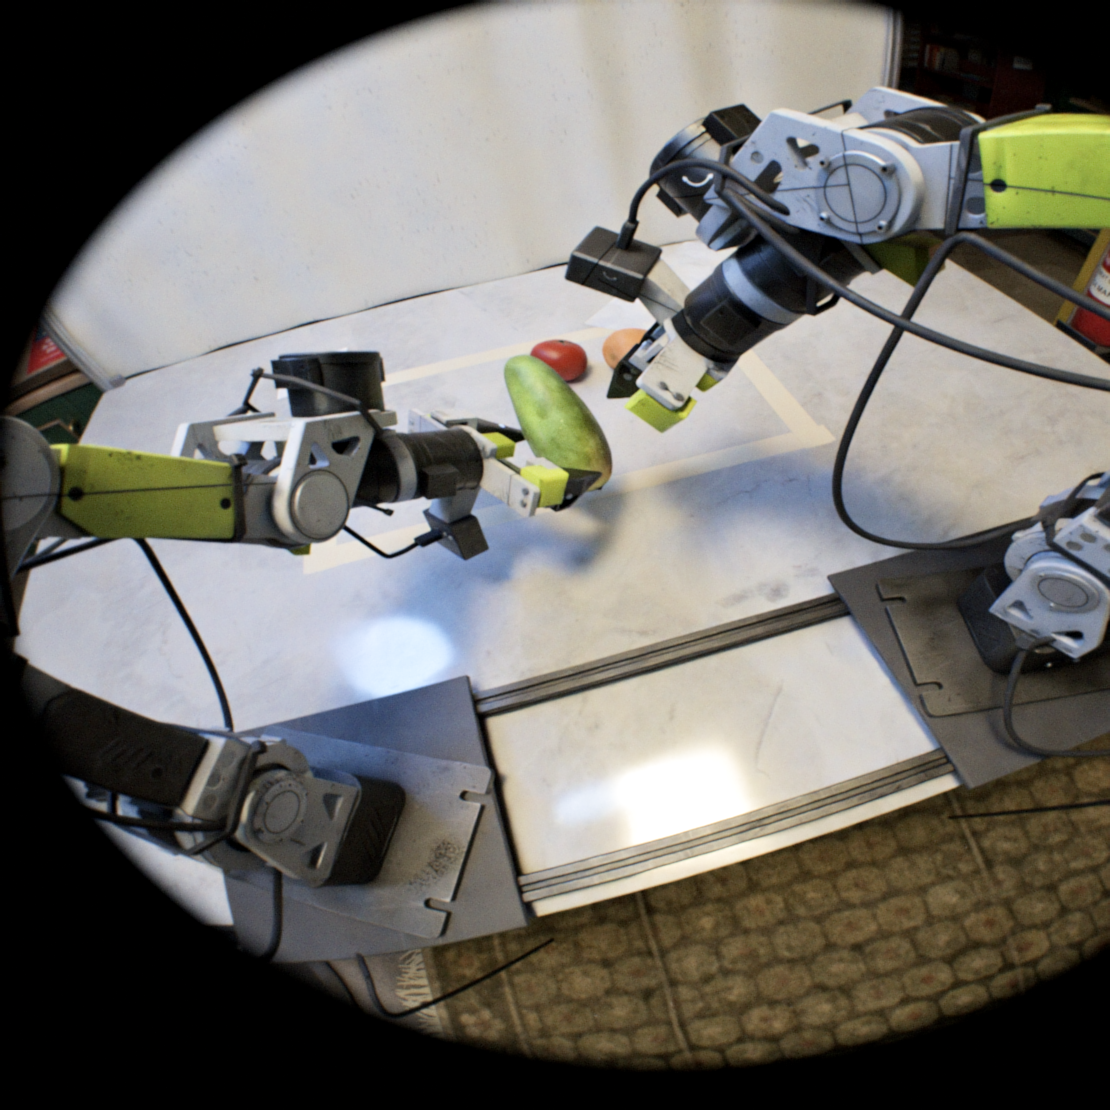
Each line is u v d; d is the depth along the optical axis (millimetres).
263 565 539
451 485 380
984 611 384
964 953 919
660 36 621
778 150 213
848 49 690
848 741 399
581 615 480
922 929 959
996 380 637
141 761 188
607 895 345
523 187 766
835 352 688
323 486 279
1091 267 1172
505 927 314
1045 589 306
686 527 532
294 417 325
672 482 570
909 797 371
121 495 183
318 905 316
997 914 959
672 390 314
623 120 716
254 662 471
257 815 235
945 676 390
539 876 338
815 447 587
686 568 503
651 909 1023
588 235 311
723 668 442
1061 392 618
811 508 536
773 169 233
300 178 657
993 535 313
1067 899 957
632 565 509
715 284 305
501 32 571
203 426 283
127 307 707
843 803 355
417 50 556
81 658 481
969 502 528
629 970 952
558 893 331
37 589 541
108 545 574
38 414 1033
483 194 751
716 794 383
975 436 582
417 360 744
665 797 384
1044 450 563
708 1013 891
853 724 407
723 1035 859
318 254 752
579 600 490
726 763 396
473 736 395
